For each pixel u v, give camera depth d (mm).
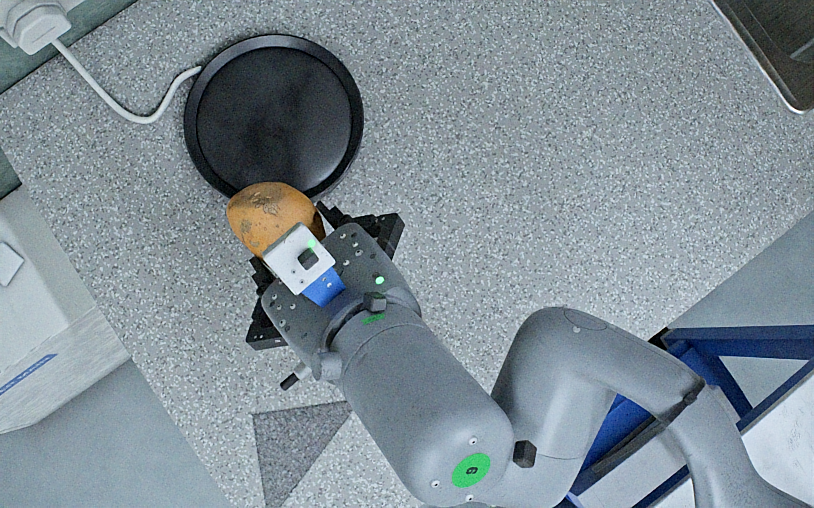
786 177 847
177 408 789
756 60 855
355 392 518
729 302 1760
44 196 803
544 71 844
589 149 838
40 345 1031
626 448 475
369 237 621
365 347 524
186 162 814
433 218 821
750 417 997
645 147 841
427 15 843
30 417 1519
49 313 1035
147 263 802
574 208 830
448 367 497
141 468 1657
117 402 1668
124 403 1669
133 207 807
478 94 837
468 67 839
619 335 496
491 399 483
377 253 601
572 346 479
